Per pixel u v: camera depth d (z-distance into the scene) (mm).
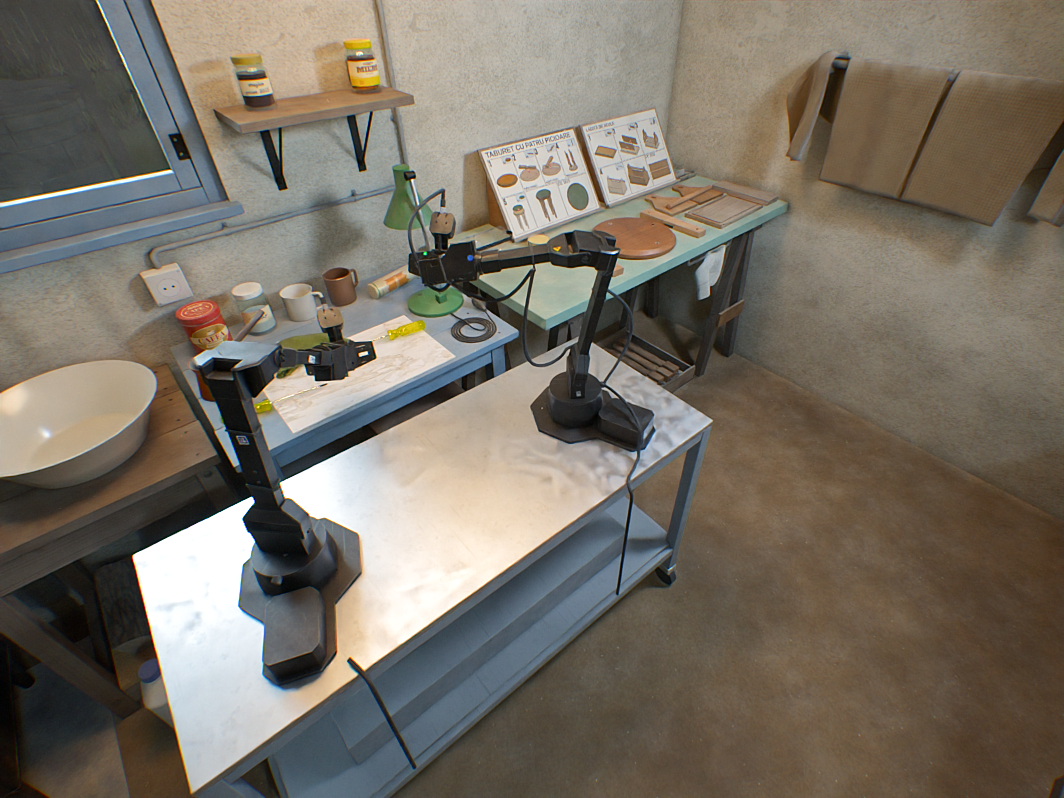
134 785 1308
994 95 1474
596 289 1075
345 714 1142
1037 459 1873
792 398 2416
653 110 2217
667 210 2042
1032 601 1665
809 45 1862
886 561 1775
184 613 909
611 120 2087
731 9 2005
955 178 1617
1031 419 1835
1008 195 1531
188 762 742
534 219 1883
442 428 1256
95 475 1150
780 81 1982
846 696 1457
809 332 2326
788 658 1535
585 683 1485
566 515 1062
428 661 1226
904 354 2063
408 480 1134
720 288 2284
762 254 2337
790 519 1907
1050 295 1656
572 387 1190
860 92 1708
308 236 1590
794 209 2146
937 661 1527
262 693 811
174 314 1450
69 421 1285
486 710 1256
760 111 2084
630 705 1442
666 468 2095
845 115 1763
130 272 1338
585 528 1504
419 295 1620
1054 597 1675
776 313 2409
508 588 1365
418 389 1420
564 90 1953
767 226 2265
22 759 1350
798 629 1600
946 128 1579
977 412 1954
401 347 1451
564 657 1540
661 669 1513
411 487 1119
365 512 1070
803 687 1475
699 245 1830
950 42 1582
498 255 1013
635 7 1987
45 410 1254
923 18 1605
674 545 1570
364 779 1135
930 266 1869
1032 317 1713
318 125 1463
